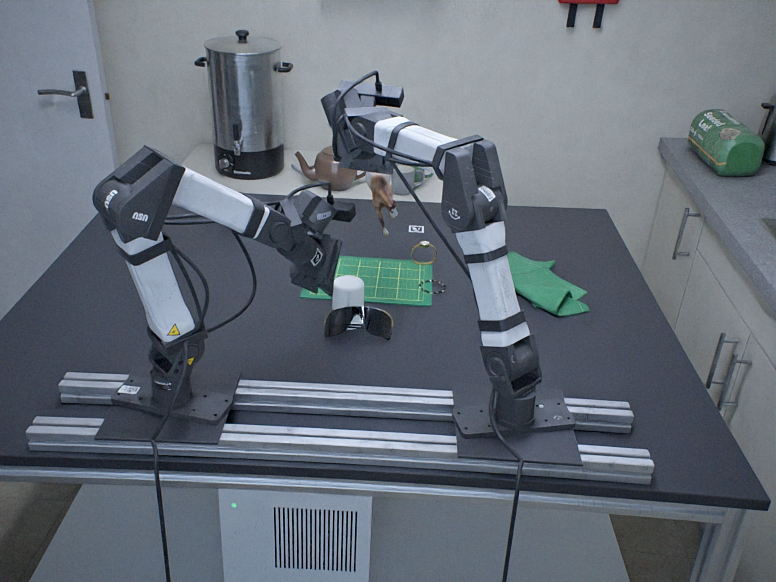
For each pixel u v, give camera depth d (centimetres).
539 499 131.4
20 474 133.6
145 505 205.8
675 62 257.6
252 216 125.4
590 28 254.6
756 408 190.4
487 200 122.5
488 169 123.0
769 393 184.4
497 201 123.8
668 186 267.6
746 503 127.3
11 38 250.5
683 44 254.9
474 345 162.2
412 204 226.7
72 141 265.1
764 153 245.0
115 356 155.1
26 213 280.0
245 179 254.1
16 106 261.1
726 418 207.0
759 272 184.1
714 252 222.5
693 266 237.9
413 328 167.3
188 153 287.3
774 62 255.6
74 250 194.2
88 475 133.5
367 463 129.4
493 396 128.6
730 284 210.0
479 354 159.4
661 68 258.8
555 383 151.5
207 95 276.1
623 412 137.9
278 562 180.9
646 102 264.3
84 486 211.5
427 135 127.1
